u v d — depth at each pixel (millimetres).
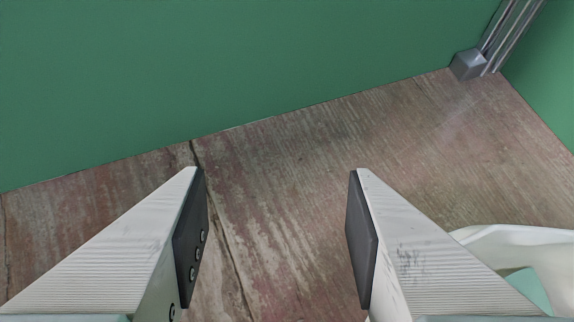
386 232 92
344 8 385
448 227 420
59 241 396
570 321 65
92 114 377
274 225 413
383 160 459
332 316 370
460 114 498
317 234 410
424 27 453
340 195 434
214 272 386
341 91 494
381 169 453
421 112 497
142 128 417
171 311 93
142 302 74
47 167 413
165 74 370
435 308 72
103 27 311
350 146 467
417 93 512
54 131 377
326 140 470
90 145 410
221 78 401
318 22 388
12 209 411
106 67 341
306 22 382
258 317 367
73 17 296
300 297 378
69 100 355
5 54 300
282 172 445
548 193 446
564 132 474
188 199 106
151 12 315
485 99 512
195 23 338
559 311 370
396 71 503
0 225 402
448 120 492
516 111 503
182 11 324
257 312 369
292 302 375
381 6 402
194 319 364
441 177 450
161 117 415
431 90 516
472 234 265
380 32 432
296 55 413
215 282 381
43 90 337
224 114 448
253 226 412
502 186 448
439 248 87
